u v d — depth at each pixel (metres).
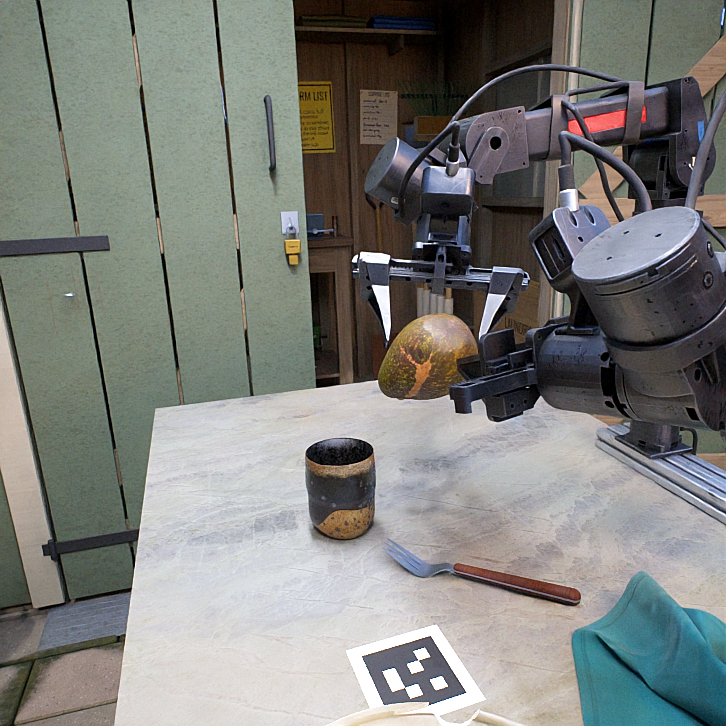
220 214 1.472
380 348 3.460
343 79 3.135
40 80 1.295
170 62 1.353
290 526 0.698
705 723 0.426
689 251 0.262
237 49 1.383
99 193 1.386
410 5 3.125
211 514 0.730
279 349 1.608
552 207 1.765
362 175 3.299
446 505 0.731
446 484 0.783
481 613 0.545
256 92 1.419
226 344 1.565
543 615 0.540
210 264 1.498
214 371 1.576
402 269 0.579
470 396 0.356
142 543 0.674
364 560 0.629
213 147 1.426
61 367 1.469
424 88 3.261
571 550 0.633
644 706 0.441
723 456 1.882
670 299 0.268
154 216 1.432
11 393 1.451
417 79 3.238
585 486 0.765
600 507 0.714
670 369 0.282
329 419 1.019
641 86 0.623
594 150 0.347
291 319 1.594
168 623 0.547
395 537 0.668
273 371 1.620
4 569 1.582
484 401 0.422
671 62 1.577
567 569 0.602
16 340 1.424
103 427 1.536
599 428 0.868
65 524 1.579
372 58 3.145
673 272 0.263
